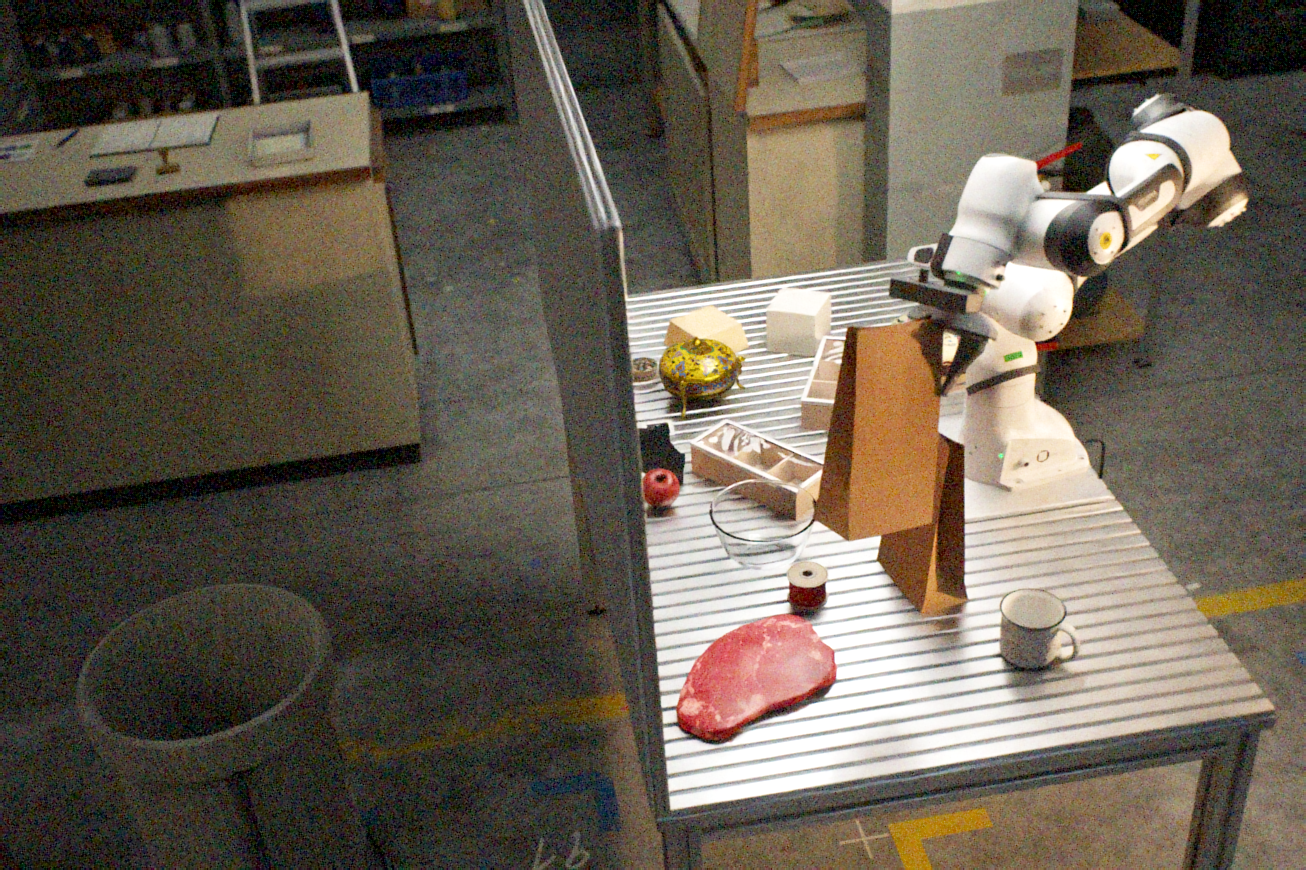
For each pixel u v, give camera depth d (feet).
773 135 12.344
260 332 12.564
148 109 20.604
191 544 12.830
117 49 20.104
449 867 9.564
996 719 6.580
